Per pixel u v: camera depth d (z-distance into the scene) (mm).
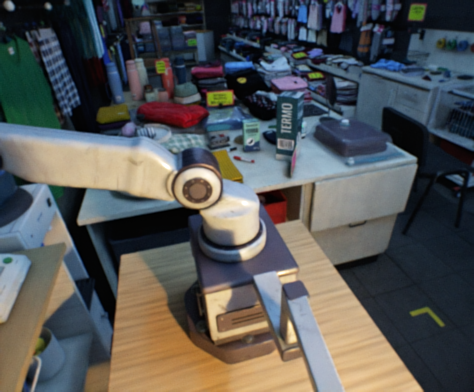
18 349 608
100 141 418
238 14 8485
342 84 3652
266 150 1736
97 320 1383
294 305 329
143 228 2050
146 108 2127
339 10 4258
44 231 1021
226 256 500
